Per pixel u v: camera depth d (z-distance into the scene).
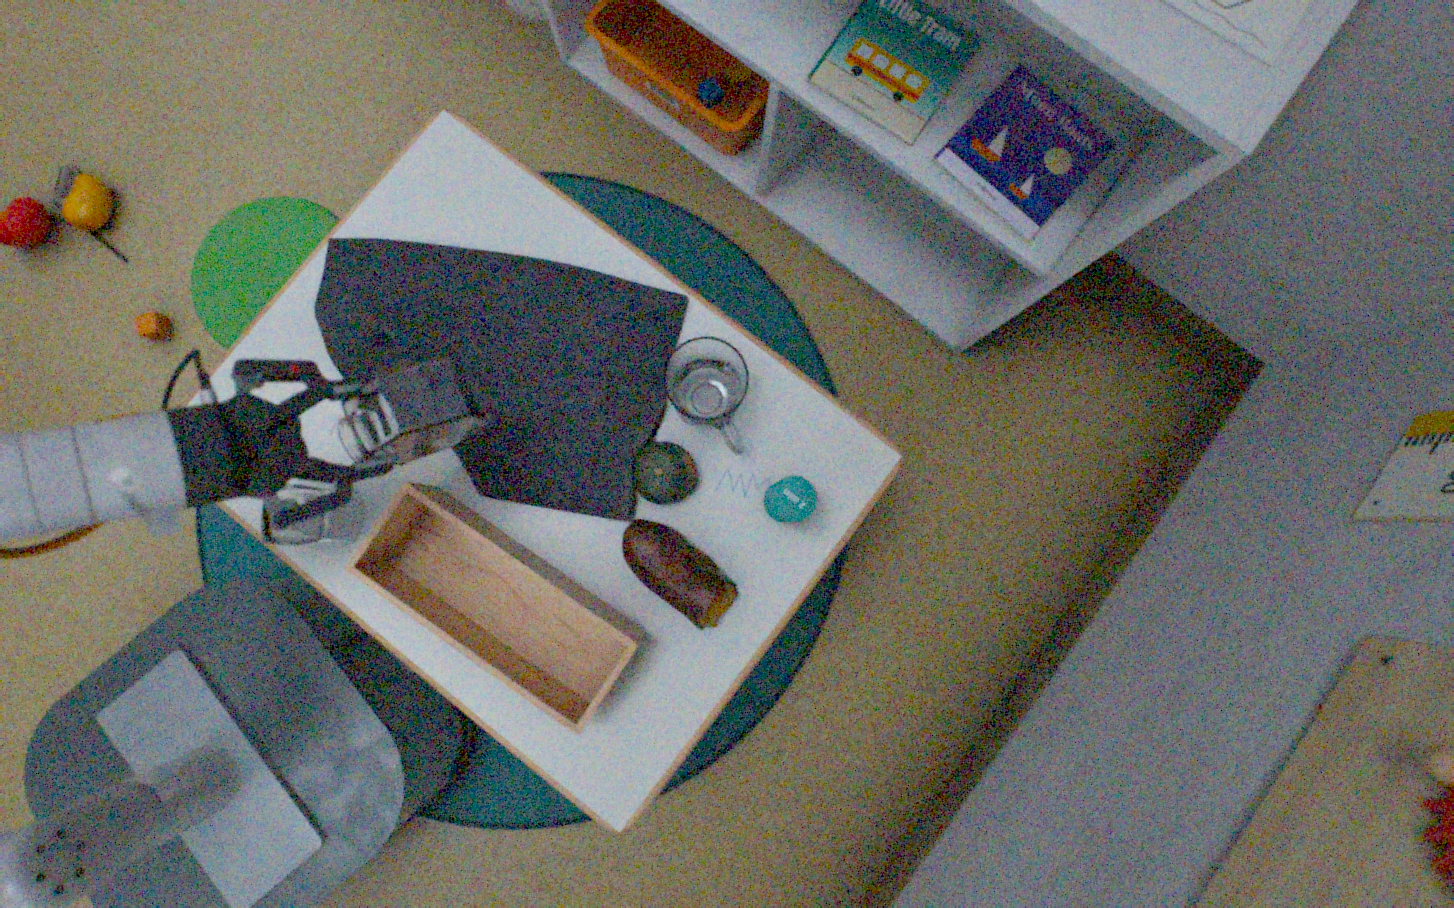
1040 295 1.046
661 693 0.826
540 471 0.851
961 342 1.354
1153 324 1.420
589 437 0.856
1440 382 0.906
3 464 0.443
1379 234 0.951
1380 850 0.592
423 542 0.839
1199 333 1.355
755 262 1.422
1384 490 0.862
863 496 0.855
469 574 0.835
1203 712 0.889
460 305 0.874
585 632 0.828
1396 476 0.860
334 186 1.440
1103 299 1.425
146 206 1.433
